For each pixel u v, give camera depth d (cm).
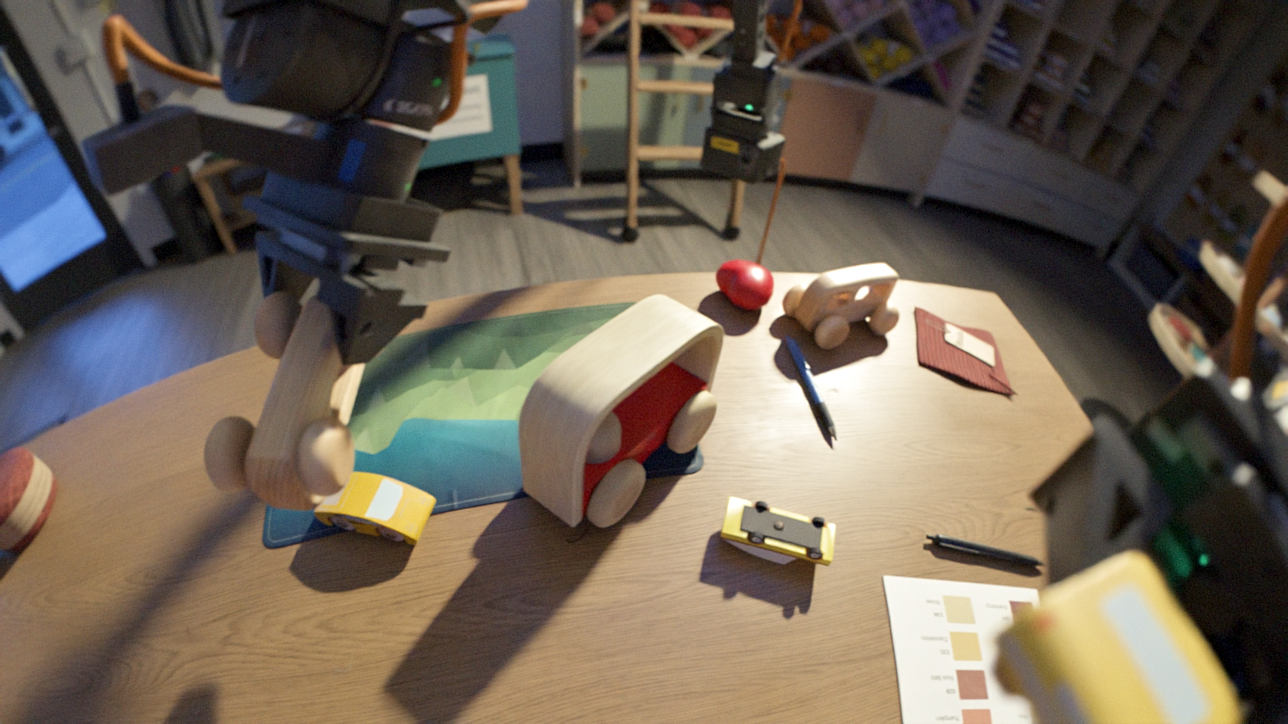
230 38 10.7
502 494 42.1
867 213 200.7
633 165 146.7
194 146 12.1
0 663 34.6
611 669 37.4
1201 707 6.9
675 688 37.0
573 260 169.8
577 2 114.9
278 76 11.4
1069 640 8.5
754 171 62.7
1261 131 89.8
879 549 41.8
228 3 9.2
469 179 196.5
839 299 48.3
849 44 134.6
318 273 19.8
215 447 21.7
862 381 49.1
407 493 38.9
